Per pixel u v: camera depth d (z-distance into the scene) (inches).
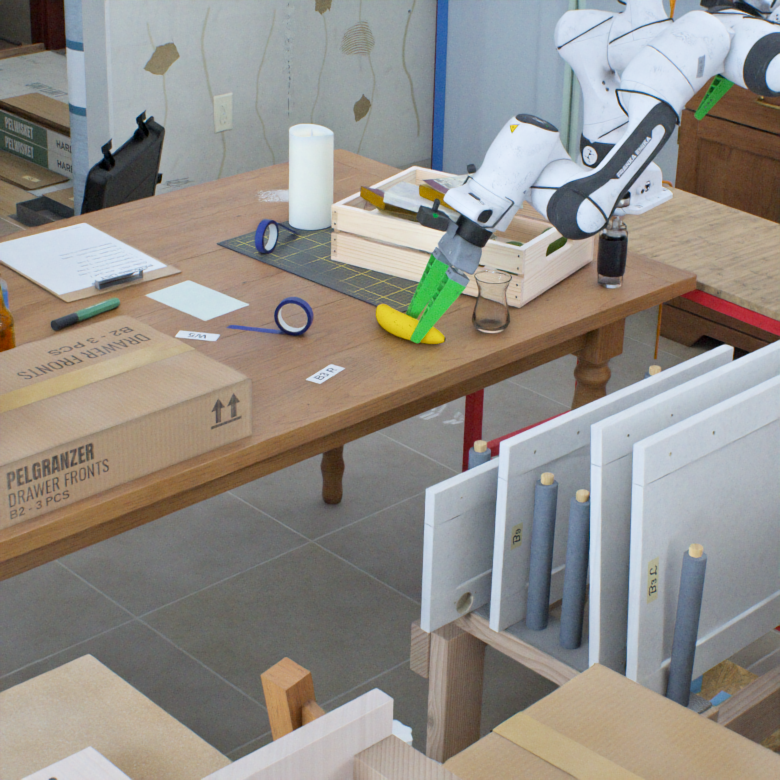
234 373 92.84
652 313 189.11
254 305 110.74
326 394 98.85
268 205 128.63
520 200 103.25
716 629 97.37
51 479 85.00
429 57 219.21
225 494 149.20
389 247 115.13
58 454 84.79
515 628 101.18
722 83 111.66
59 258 117.28
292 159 122.02
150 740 62.51
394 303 111.35
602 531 91.26
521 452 96.34
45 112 230.77
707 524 93.77
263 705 121.15
